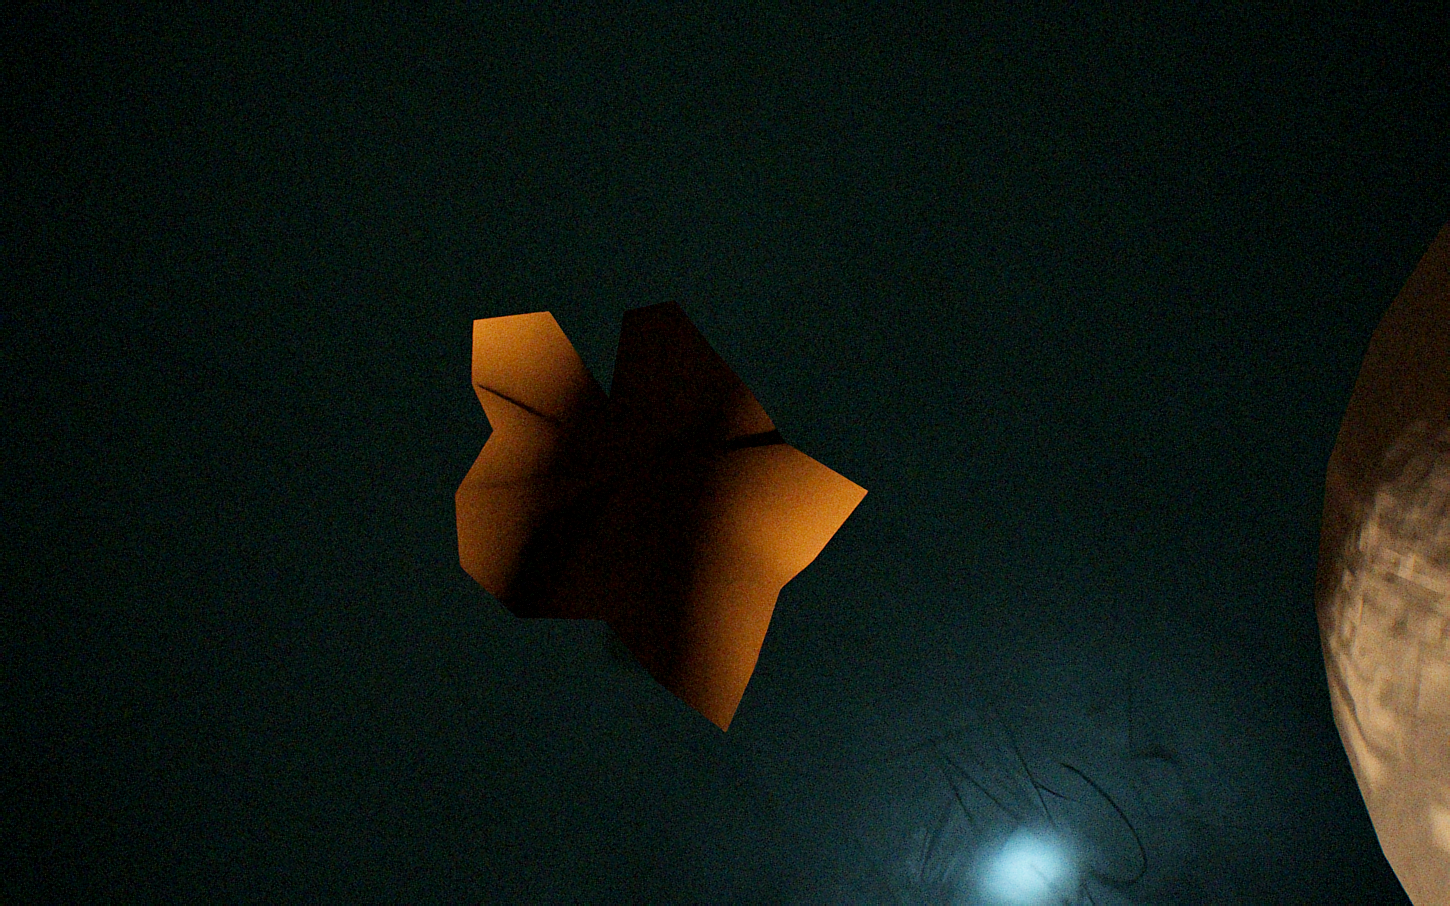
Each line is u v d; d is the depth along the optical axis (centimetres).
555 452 37.5
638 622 36.9
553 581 36.8
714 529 38.5
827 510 39.5
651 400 39.0
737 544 38.7
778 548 39.2
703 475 38.7
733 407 39.4
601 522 37.5
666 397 39.1
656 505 38.3
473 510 36.5
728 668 37.9
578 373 38.2
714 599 38.3
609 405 38.5
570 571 36.9
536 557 36.7
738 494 39.0
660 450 38.6
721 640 38.1
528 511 36.8
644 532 37.8
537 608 36.5
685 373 39.5
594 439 38.1
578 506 37.4
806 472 39.7
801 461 39.9
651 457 38.5
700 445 39.1
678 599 37.8
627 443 38.4
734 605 38.4
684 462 38.8
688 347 39.8
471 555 35.8
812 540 39.5
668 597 37.6
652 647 36.9
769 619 38.5
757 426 39.8
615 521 37.6
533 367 38.0
